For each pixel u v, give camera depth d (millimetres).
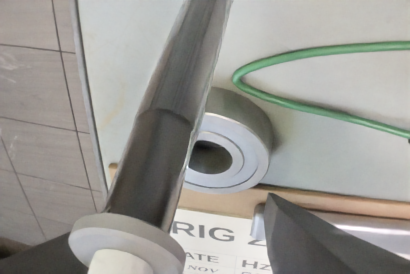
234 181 182
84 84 177
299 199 203
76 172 1675
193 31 84
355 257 89
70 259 78
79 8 150
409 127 164
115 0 145
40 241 2221
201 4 90
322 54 144
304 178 196
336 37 142
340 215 202
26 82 1361
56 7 1132
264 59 151
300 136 178
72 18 154
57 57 1263
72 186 1753
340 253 91
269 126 172
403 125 164
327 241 99
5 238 2307
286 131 177
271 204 134
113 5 147
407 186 189
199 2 91
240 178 180
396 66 145
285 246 119
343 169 188
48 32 1200
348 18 136
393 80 150
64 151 1590
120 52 161
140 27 152
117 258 54
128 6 146
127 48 159
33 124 1509
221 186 186
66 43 1220
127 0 144
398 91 153
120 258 54
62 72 1305
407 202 196
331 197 199
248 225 222
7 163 1727
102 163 216
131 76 169
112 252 55
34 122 1501
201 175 182
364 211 202
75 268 75
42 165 1685
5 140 1612
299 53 146
